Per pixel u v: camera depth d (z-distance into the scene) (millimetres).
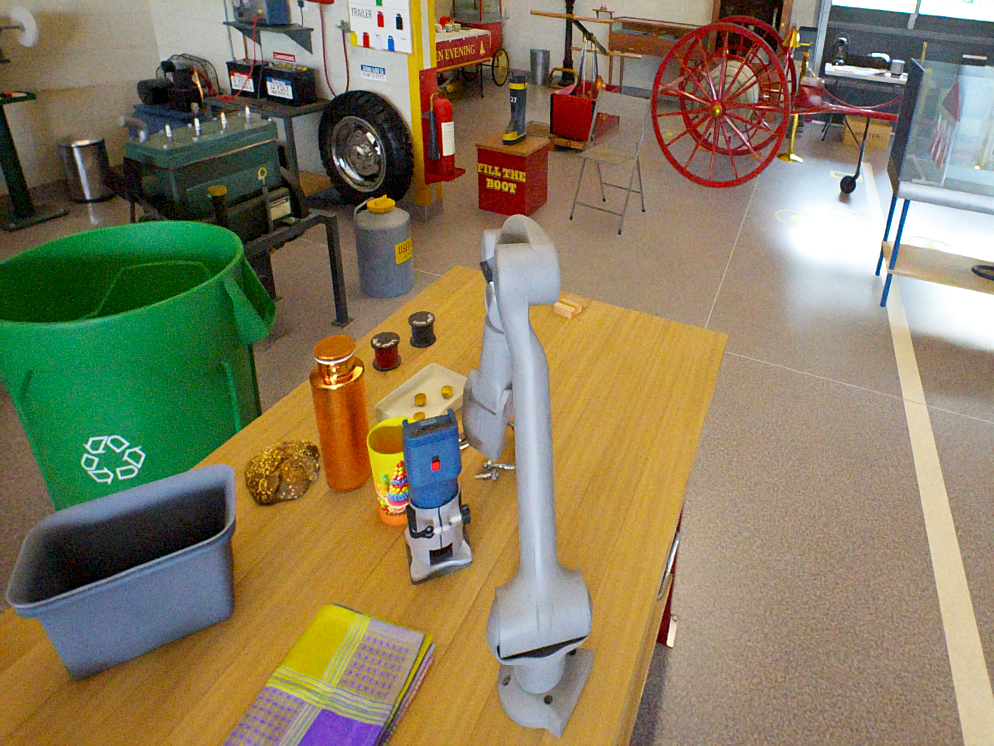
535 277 670
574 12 8717
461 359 1308
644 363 1351
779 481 2327
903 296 3801
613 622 817
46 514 1941
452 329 1408
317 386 897
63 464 1619
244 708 692
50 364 1481
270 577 834
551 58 9052
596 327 1466
